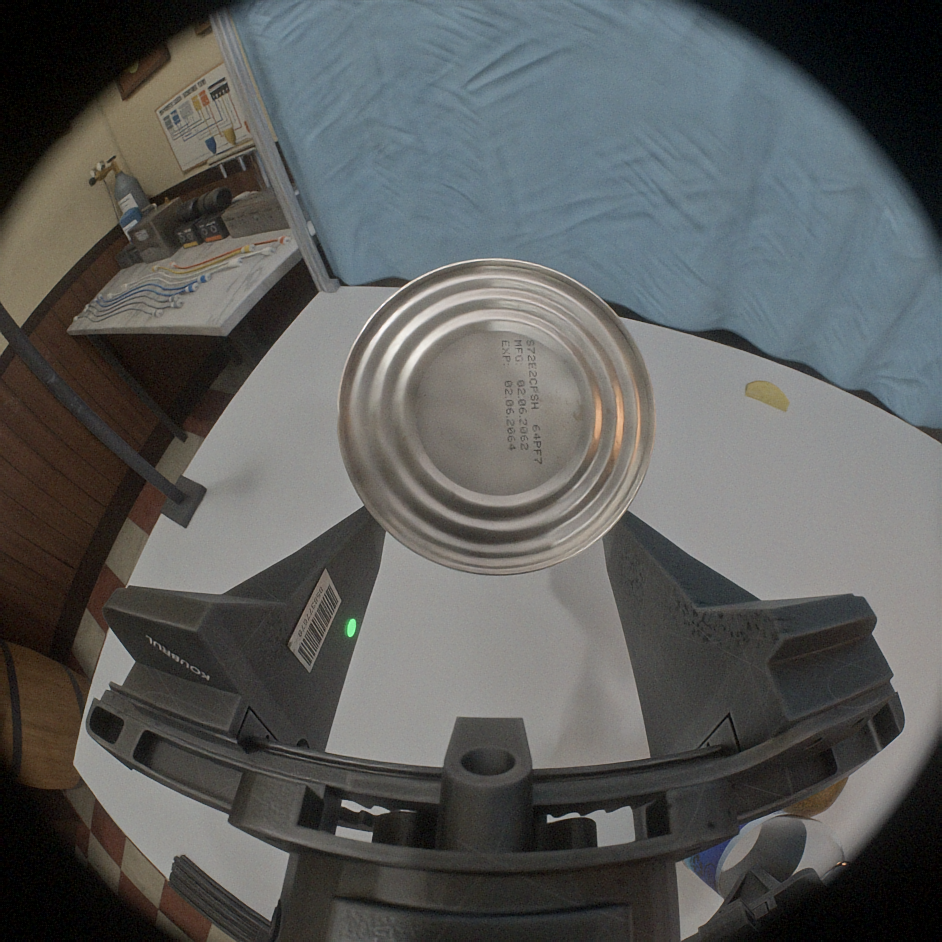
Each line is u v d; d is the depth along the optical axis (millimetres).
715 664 62
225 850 252
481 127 354
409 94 333
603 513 99
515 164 389
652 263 435
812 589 307
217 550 428
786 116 189
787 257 333
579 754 285
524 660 333
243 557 419
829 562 314
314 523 427
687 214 351
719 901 173
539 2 183
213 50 455
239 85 292
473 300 95
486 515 99
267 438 498
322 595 88
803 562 322
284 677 73
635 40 196
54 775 587
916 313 253
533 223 462
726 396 431
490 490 99
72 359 1033
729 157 265
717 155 270
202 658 53
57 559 1124
